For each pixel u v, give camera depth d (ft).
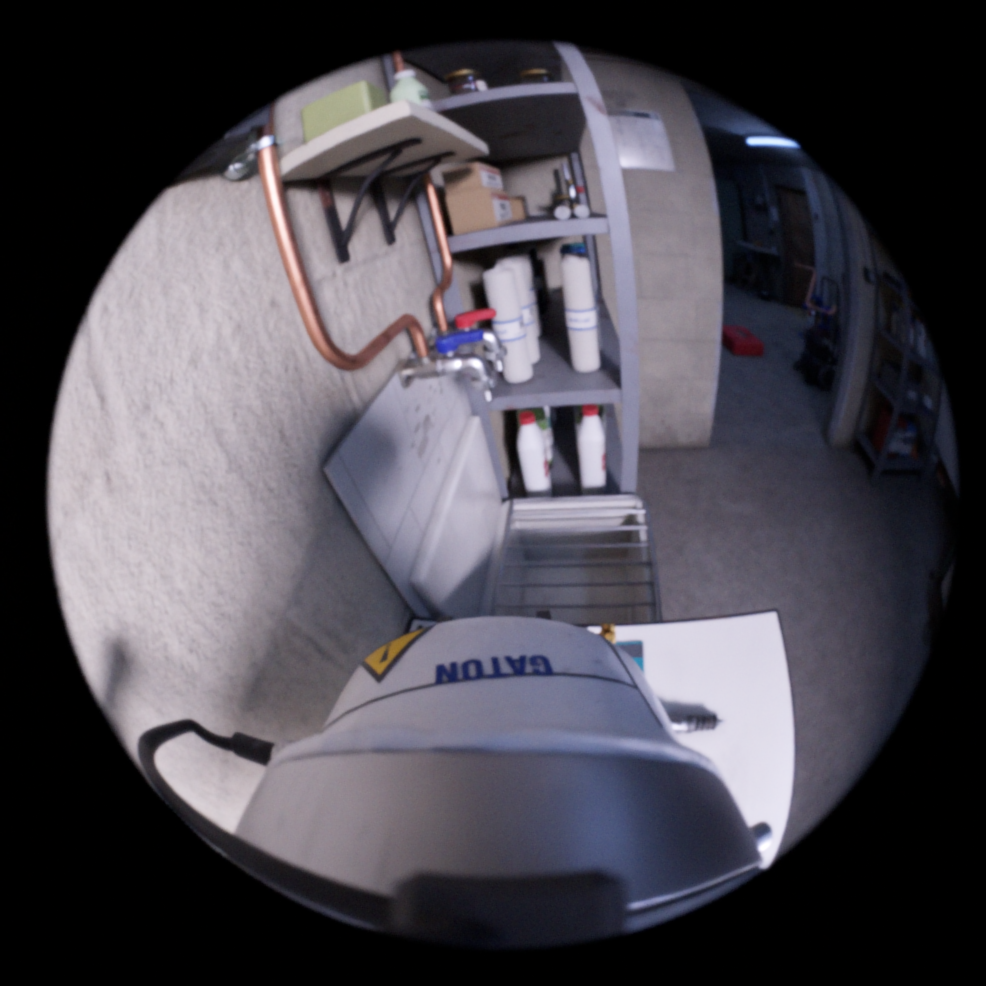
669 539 4.795
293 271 0.723
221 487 0.727
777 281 11.776
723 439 6.058
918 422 3.981
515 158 3.363
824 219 5.866
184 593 0.585
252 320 0.780
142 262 0.339
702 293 4.243
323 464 1.139
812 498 4.635
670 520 5.025
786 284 11.223
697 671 1.181
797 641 3.219
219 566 0.704
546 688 0.182
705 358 4.925
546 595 3.040
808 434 5.710
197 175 0.339
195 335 0.597
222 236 0.578
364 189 0.912
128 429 0.443
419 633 0.254
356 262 1.233
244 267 0.699
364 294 1.315
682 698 1.121
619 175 1.375
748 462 5.522
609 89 2.230
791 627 3.376
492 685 0.184
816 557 3.910
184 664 0.536
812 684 2.752
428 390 1.891
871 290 2.917
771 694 1.005
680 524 4.934
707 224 3.502
